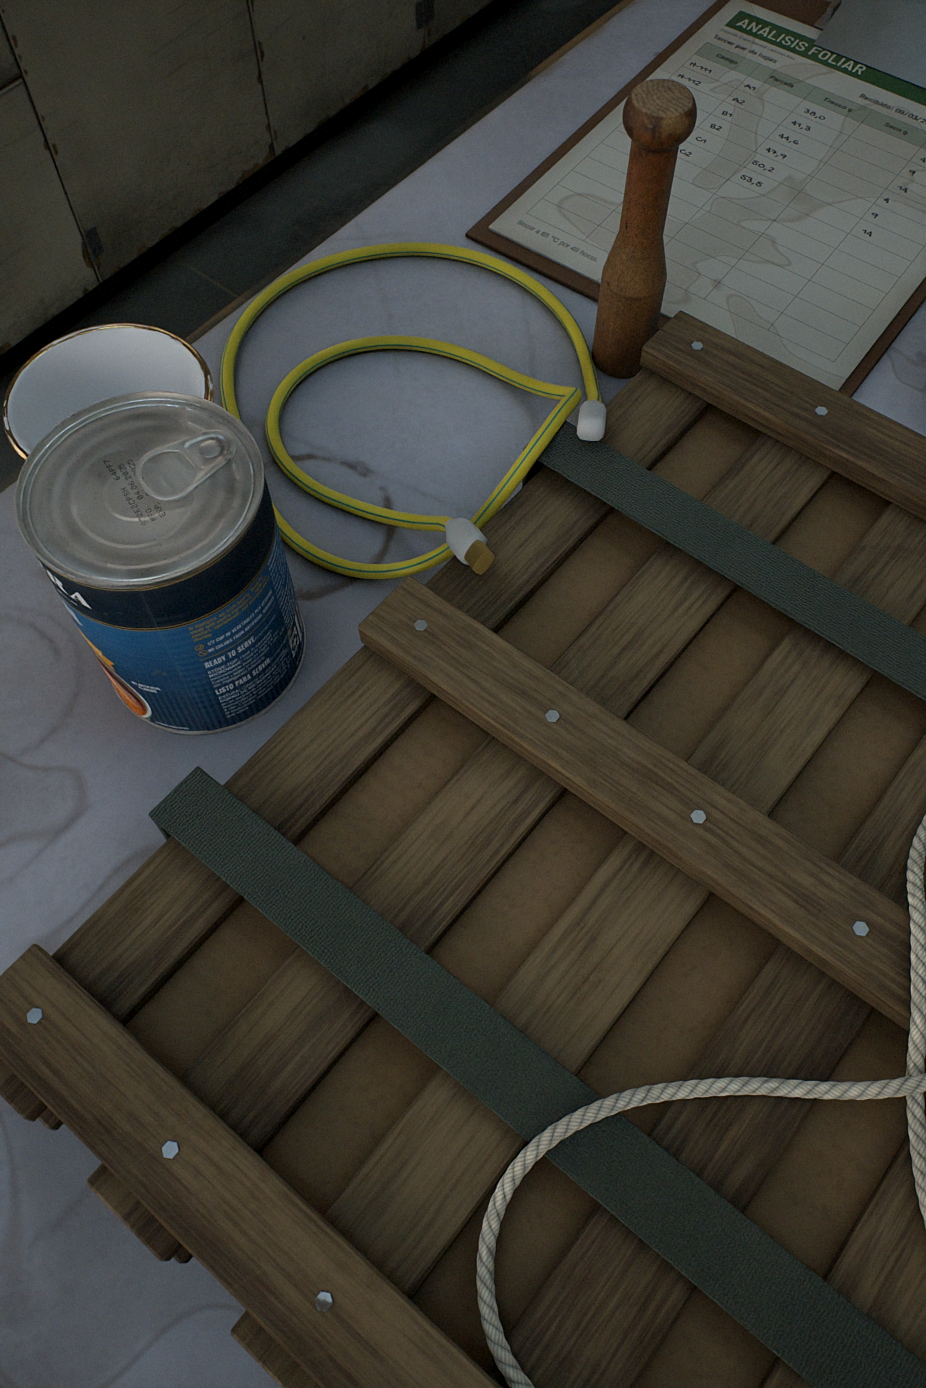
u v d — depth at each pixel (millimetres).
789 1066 360
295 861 388
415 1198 343
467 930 392
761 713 424
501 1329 322
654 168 465
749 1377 325
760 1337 319
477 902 397
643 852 397
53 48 1460
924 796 405
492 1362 321
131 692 447
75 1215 381
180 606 386
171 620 391
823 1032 365
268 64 1764
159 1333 364
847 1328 320
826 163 639
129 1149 340
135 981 378
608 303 529
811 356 566
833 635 432
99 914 389
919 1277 329
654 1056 370
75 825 449
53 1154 390
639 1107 362
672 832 388
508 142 655
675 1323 332
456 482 533
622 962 378
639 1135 345
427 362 571
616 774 399
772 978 374
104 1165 349
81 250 1682
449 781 412
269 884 384
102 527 385
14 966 369
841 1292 328
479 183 637
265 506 397
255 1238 327
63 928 429
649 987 381
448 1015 362
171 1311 367
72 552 379
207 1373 359
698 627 444
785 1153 354
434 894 391
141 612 384
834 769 420
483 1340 330
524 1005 371
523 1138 351
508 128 661
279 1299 319
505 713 412
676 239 608
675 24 711
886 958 364
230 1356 361
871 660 426
